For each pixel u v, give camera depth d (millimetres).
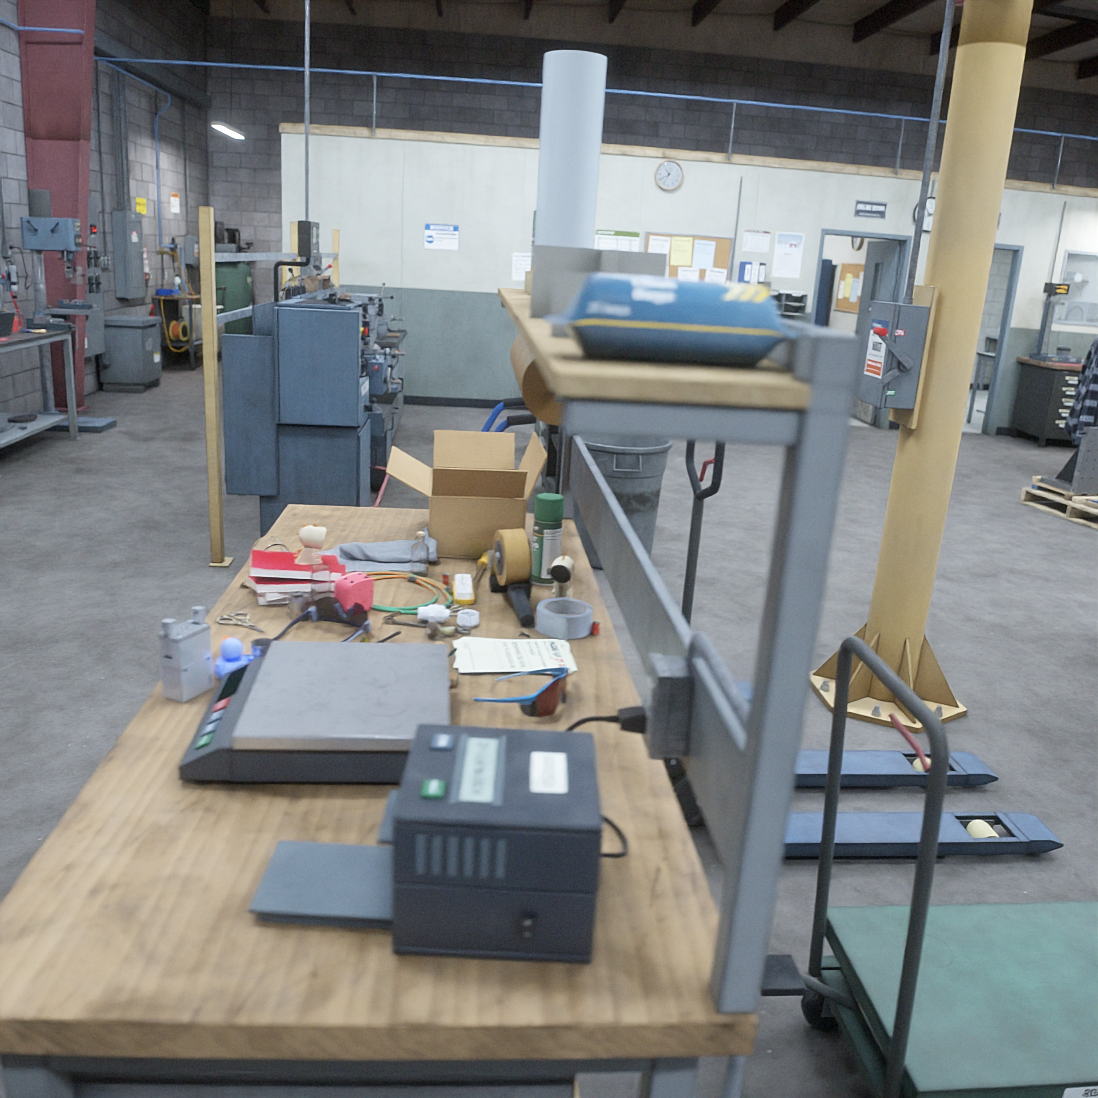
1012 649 4383
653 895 1104
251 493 4814
